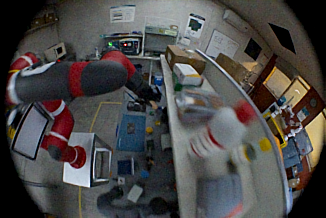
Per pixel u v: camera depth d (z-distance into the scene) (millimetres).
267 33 886
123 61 199
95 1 681
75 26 939
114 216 112
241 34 1492
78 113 1342
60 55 982
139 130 643
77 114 1322
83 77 117
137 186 349
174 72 381
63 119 296
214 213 82
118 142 549
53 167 555
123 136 586
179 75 337
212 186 121
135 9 1133
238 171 178
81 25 1003
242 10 778
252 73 2574
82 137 579
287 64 1096
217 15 1228
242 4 581
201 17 1338
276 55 1498
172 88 364
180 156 198
